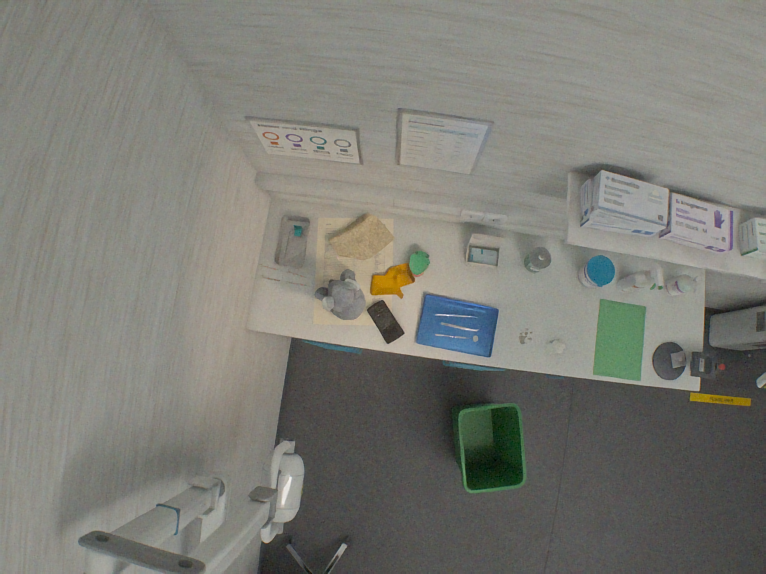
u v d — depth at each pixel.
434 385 2.623
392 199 1.618
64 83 0.626
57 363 0.723
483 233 1.828
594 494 2.511
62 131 0.650
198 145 1.152
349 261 1.816
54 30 0.571
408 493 2.531
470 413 2.594
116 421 0.935
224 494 1.255
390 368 2.641
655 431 2.561
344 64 0.949
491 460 2.552
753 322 2.218
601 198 1.134
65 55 0.611
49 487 0.708
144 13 0.786
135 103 0.838
